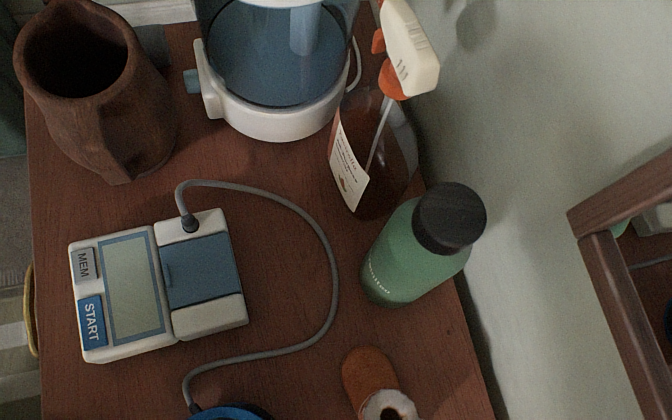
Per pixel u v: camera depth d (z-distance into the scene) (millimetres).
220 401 544
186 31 687
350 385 548
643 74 310
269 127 598
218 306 526
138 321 511
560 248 427
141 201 605
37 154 610
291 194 629
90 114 451
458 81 554
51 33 486
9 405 1273
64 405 527
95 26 504
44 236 580
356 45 703
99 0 1514
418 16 628
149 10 1581
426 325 595
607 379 398
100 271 524
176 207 608
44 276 566
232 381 552
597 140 360
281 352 561
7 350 1312
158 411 535
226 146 640
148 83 503
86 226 589
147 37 616
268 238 608
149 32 617
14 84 1374
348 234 620
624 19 317
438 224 379
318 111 595
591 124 363
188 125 643
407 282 459
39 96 450
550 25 387
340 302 593
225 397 546
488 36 477
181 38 683
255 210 617
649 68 305
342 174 577
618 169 345
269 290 588
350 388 548
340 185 603
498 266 542
